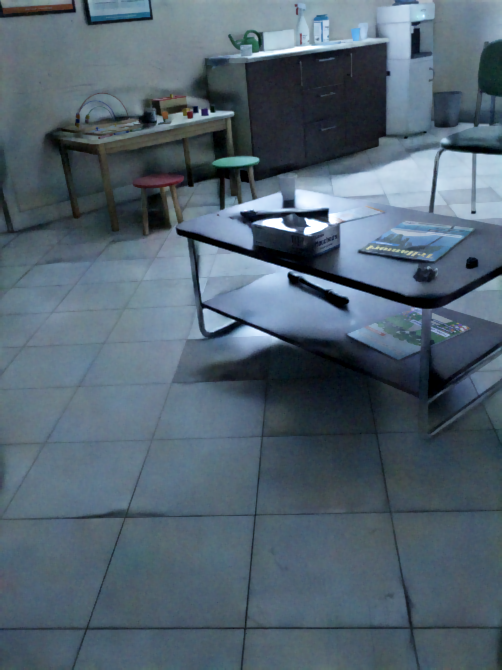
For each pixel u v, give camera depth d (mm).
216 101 4310
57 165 3806
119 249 3283
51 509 1530
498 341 1783
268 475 1576
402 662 1101
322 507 1459
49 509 1531
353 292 2172
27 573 1354
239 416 1820
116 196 4108
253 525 1427
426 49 5186
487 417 1717
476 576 1250
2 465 1704
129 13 3817
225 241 1894
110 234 3536
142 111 4069
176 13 4031
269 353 2144
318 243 1700
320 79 4409
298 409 1827
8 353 2307
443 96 5479
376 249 1710
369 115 4836
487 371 1926
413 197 3696
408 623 1169
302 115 4395
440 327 1877
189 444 1719
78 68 3725
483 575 1251
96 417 1877
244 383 1981
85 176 3941
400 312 2001
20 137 3621
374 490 1496
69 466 1676
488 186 3774
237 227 2010
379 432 1697
